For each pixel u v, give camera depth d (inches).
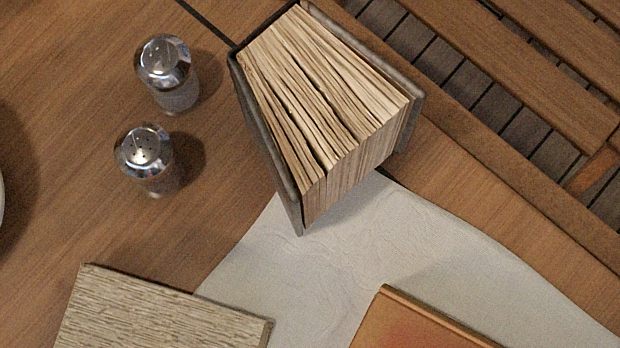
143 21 27.22
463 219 25.93
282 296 25.64
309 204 22.48
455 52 57.03
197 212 26.15
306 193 20.62
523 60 38.81
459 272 25.63
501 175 27.44
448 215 25.93
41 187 26.38
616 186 55.28
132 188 26.32
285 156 20.60
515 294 25.48
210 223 26.08
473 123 27.75
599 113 38.32
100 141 26.59
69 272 25.92
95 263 25.95
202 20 27.16
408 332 24.38
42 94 26.89
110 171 26.42
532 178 27.41
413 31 57.34
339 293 25.62
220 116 26.64
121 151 23.41
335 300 25.58
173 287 25.78
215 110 26.68
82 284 24.83
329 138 20.50
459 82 56.68
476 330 25.34
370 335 24.38
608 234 27.05
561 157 55.68
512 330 25.31
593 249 26.98
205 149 26.47
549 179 27.43
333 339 25.39
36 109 26.81
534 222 25.87
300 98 20.75
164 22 27.20
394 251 25.79
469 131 27.71
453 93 56.56
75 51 27.10
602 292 25.47
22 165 26.52
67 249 26.04
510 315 25.38
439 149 26.31
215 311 24.59
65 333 24.60
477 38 39.04
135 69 24.04
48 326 25.66
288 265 25.78
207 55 26.98
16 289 25.87
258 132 21.17
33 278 25.91
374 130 20.65
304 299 25.61
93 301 24.73
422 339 24.34
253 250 25.88
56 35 27.21
